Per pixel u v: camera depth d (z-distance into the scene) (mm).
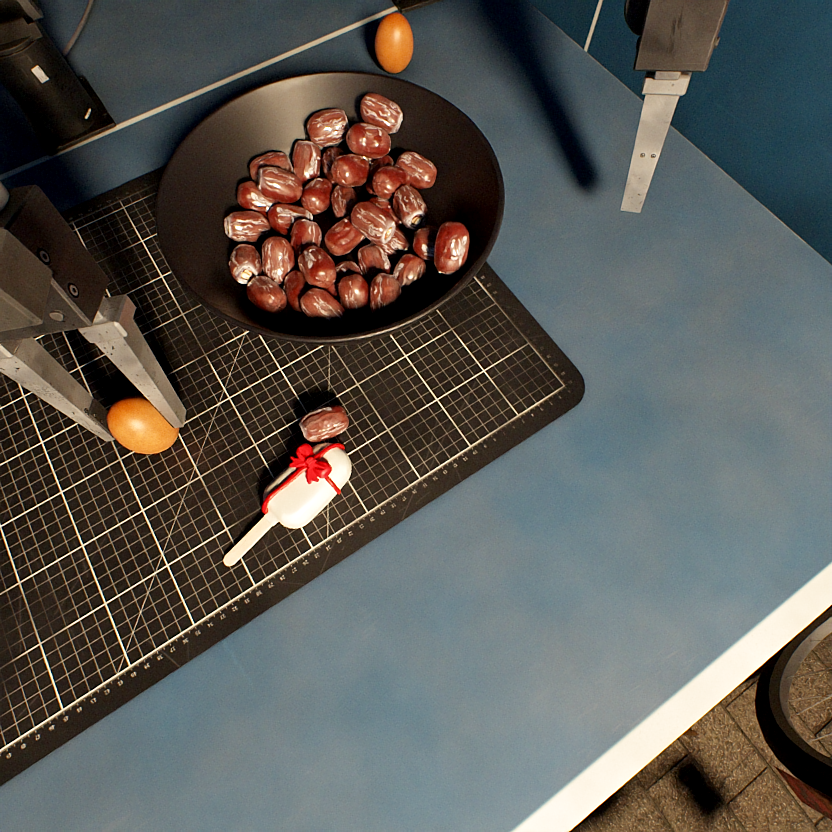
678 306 422
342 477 355
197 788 304
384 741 312
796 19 546
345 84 415
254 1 572
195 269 366
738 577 345
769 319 417
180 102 515
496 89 518
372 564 350
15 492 367
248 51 542
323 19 560
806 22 540
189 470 372
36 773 307
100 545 353
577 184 471
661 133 338
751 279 431
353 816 298
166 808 300
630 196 389
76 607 339
